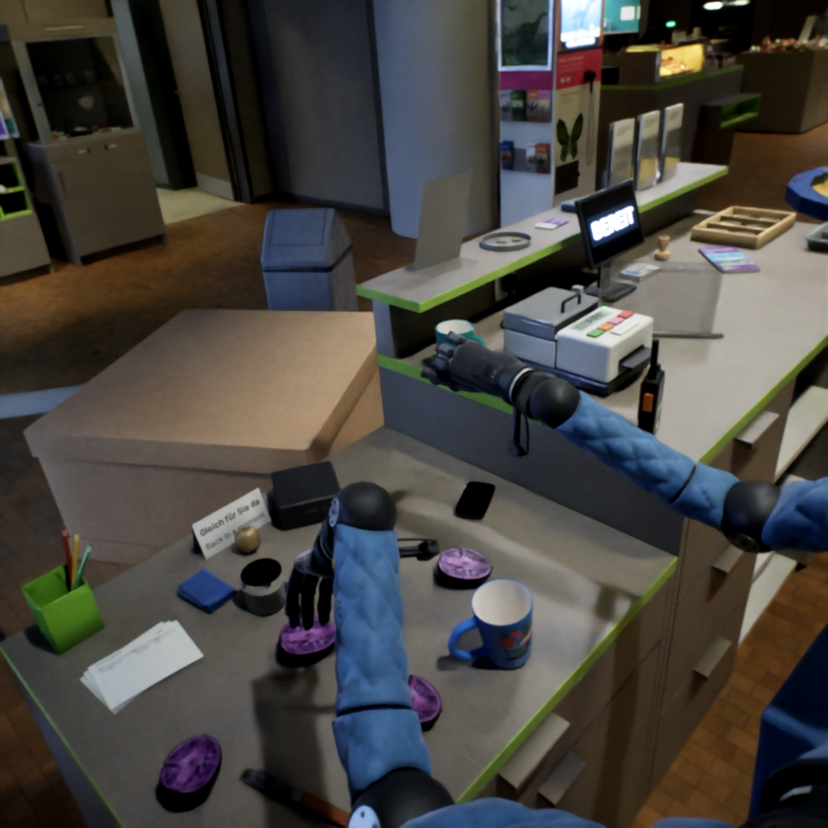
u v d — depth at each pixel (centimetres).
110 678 109.5
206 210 729.9
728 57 665.5
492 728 97.9
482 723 98.7
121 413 236.4
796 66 833.6
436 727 98.6
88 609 116.3
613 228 176.9
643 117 205.0
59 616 112.9
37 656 115.2
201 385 252.0
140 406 240.1
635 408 133.2
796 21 1153.7
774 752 47.2
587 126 544.8
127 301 498.5
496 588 107.6
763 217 229.9
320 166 691.4
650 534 127.6
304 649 108.3
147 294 508.7
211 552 133.9
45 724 113.3
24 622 229.5
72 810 172.4
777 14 1168.2
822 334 155.2
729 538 92.0
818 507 80.5
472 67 523.3
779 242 212.0
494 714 99.8
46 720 108.4
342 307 349.5
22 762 184.9
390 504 74.7
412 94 529.9
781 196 619.0
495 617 109.6
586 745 119.2
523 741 98.9
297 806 90.1
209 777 90.8
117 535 245.2
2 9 536.7
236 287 508.3
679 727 164.0
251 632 116.5
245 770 95.0
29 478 305.1
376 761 58.8
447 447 158.7
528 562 126.4
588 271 201.5
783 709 46.7
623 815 150.9
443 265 166.7
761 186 654.4
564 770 111.4
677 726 162.3
